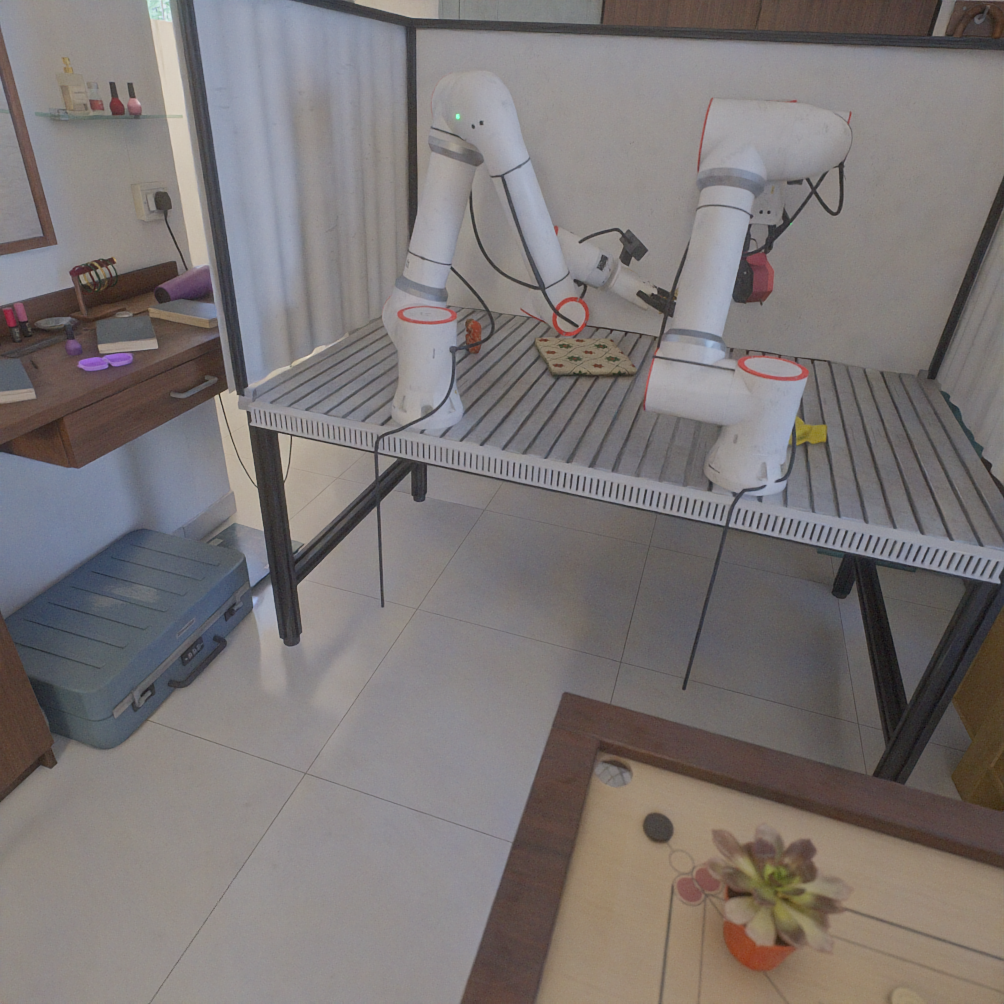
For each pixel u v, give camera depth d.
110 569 1.784
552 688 1.767
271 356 1.594
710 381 1.178
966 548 1.113
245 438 2.891
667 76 1.711
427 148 1.982
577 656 1.873
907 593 2.202
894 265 1.739
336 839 1.383
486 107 1.166
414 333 1.303
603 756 0.816
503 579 2.151
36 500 1.651
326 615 1.961
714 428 1.465
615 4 2.103
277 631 1.894
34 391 1.208
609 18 2.124
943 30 1.916
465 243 2.074
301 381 1.567
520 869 0.670
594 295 2.028
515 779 1.527
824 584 2.220
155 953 1.187
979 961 0.639
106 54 1.589
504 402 1.525
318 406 1.452
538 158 1.900
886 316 1.799
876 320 1.811
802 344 1.901
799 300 1.849
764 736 1.669
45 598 1.674
